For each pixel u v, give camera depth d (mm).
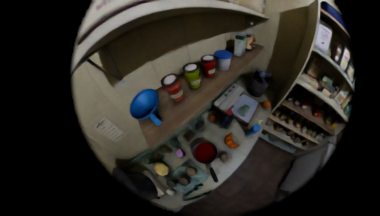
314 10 154
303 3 255
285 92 585
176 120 250
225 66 432
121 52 181
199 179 309
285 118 745
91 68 79
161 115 260
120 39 160
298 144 585
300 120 618
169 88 250
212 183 285
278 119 760
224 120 521
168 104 299
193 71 291
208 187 254
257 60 933
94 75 97
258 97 885
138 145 331
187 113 273
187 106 295
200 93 342
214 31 493
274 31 629
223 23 517
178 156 424
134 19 65
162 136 201
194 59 477
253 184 493
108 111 164
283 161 668
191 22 353
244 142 542
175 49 361
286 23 500
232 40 692
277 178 419
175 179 273
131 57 221
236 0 251
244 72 1161
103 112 138
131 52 214
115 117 198
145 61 274
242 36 477
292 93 572
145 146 387
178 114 268
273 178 458
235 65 493
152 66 308
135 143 309
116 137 186
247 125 636
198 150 488
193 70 297
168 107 288
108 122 156
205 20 405
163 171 274
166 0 82
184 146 528
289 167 494
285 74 745
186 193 182
